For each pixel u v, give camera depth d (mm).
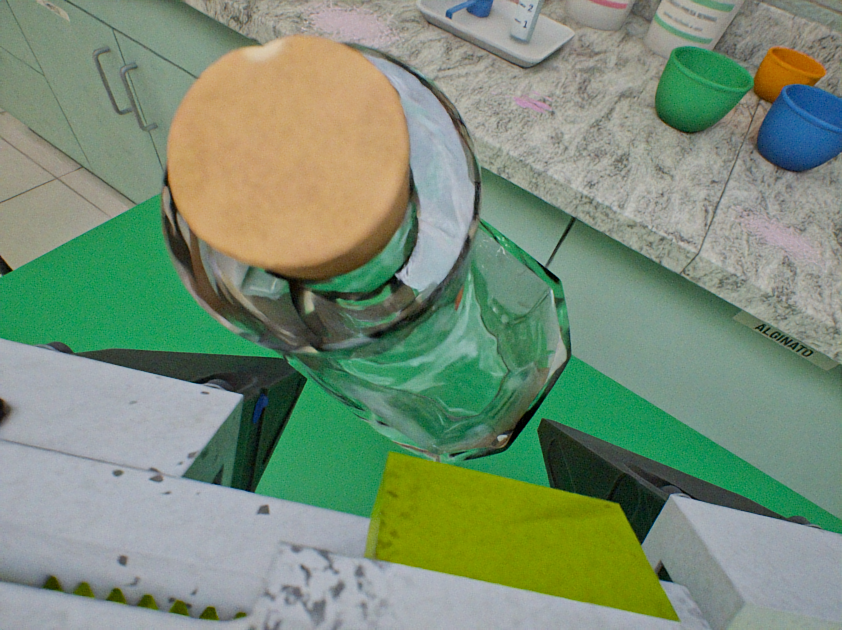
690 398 634
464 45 640
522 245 630
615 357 664
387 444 435
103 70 968
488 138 511
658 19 726
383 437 439
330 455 420
